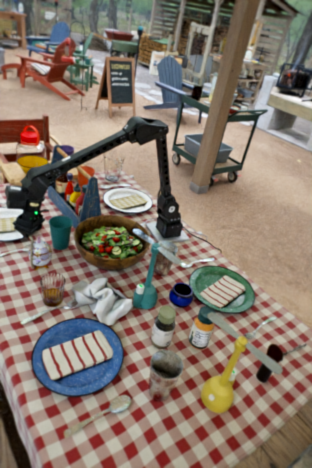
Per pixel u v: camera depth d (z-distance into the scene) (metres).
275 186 4.207
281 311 1.286
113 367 0.965
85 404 0.887
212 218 3.305
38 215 1.199
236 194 3.840
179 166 4.243
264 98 6.077
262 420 0.927
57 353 0.980
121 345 1.026
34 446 0.803
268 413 0.947
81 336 1.051
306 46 9.067
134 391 0.937
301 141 5.928
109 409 0.877
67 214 1.548
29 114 4.959
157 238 1.535
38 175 1.103
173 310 1.018
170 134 5.243
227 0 10.815
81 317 1.117
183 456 0.822
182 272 1.388
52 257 1.337
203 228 3.126
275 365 0.776
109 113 5.382
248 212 3.527
